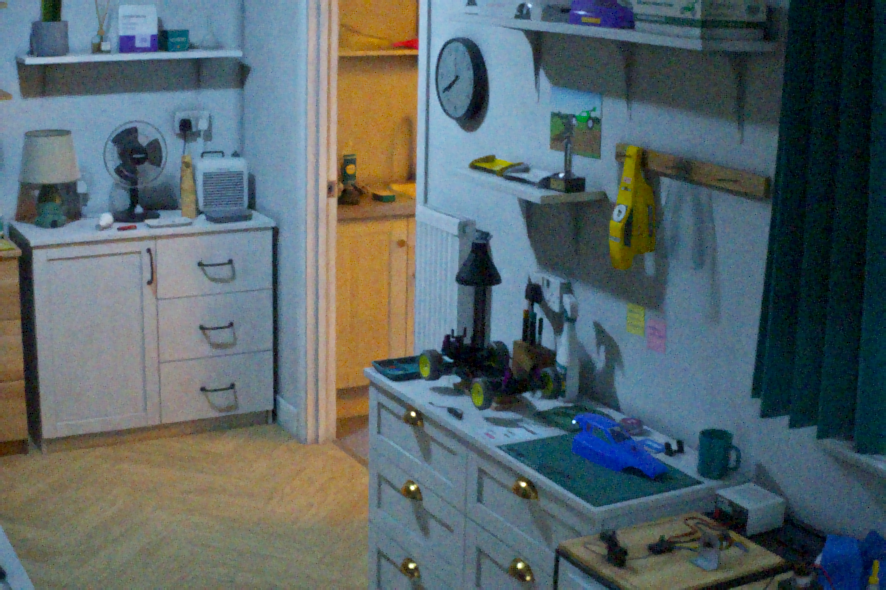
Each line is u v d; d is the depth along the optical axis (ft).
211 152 18.595
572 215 12.051
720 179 9.989
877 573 8.412
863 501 9.210
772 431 10.029
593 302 11.991
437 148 14.257
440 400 11.908
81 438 17.683
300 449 17.992
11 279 16.806
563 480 10.109
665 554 9.046
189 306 17.923
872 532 9.126
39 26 17.104
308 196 17.428
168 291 17.741
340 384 18.913
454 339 13.704
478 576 11.297
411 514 12.312
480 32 13.276
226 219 17.991
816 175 8.661
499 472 10.790
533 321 12.399
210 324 18.117
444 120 14.072
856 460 9.119
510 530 10.713
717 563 8.805
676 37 9.494
